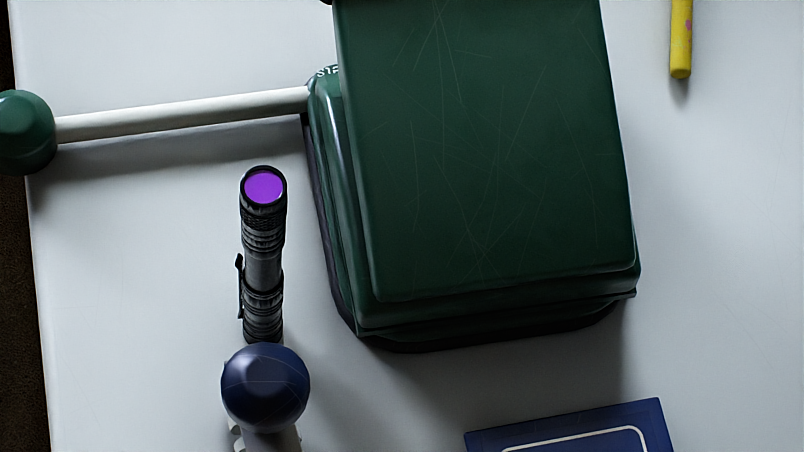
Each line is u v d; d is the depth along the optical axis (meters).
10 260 1.506
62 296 0.714
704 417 0.712
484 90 0.672
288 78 0.756
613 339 0.722
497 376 0.713
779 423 0.713
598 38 0.679
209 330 0.713
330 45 0.763
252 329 0.694
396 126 0.667
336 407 0.705
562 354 0.718
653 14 0.778
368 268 0.683
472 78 0.672
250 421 0.604
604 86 0.677
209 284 0.720
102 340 0.709
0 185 1.530
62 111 0.744
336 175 0.697
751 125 0.761
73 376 0.703
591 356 0.719
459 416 0.706
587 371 0.716
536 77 0.675
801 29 0.780
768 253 0.740
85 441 0.694
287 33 0.764
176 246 0.725
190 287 0.719
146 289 0.718
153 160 0.738
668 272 0.734
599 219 0.675
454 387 0.711
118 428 0.696
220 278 0.721
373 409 0.705
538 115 0.674
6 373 1.470
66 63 0.752
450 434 0.703
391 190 0.665
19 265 1.504
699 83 0.767
